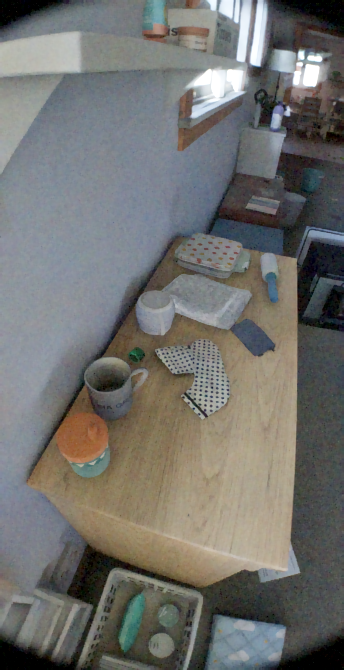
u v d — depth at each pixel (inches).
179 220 45.71
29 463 20.26
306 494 47.76
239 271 36.26
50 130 14.33
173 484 19.49
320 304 75.93
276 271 35.32
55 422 22.76
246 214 81.94
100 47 5.30
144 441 21.53
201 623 34.99
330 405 60.46
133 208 27.45
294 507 46.27
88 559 39.13
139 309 27.76
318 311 77.48
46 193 15.51
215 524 17.83
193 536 17.30
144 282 36.16
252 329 29.73
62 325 20.51
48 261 17.28
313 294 74.49
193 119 33.47
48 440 22.28
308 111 237.20
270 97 178.91
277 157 100.39
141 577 33.74
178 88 26.40
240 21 64.26
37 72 5.22
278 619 35.21
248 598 37.24
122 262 28.08
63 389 22.82
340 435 55.66
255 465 20.61
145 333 29.31
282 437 22.19
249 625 32.79
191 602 35.37
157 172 31.13
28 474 20.41
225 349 28.30
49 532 25.84
